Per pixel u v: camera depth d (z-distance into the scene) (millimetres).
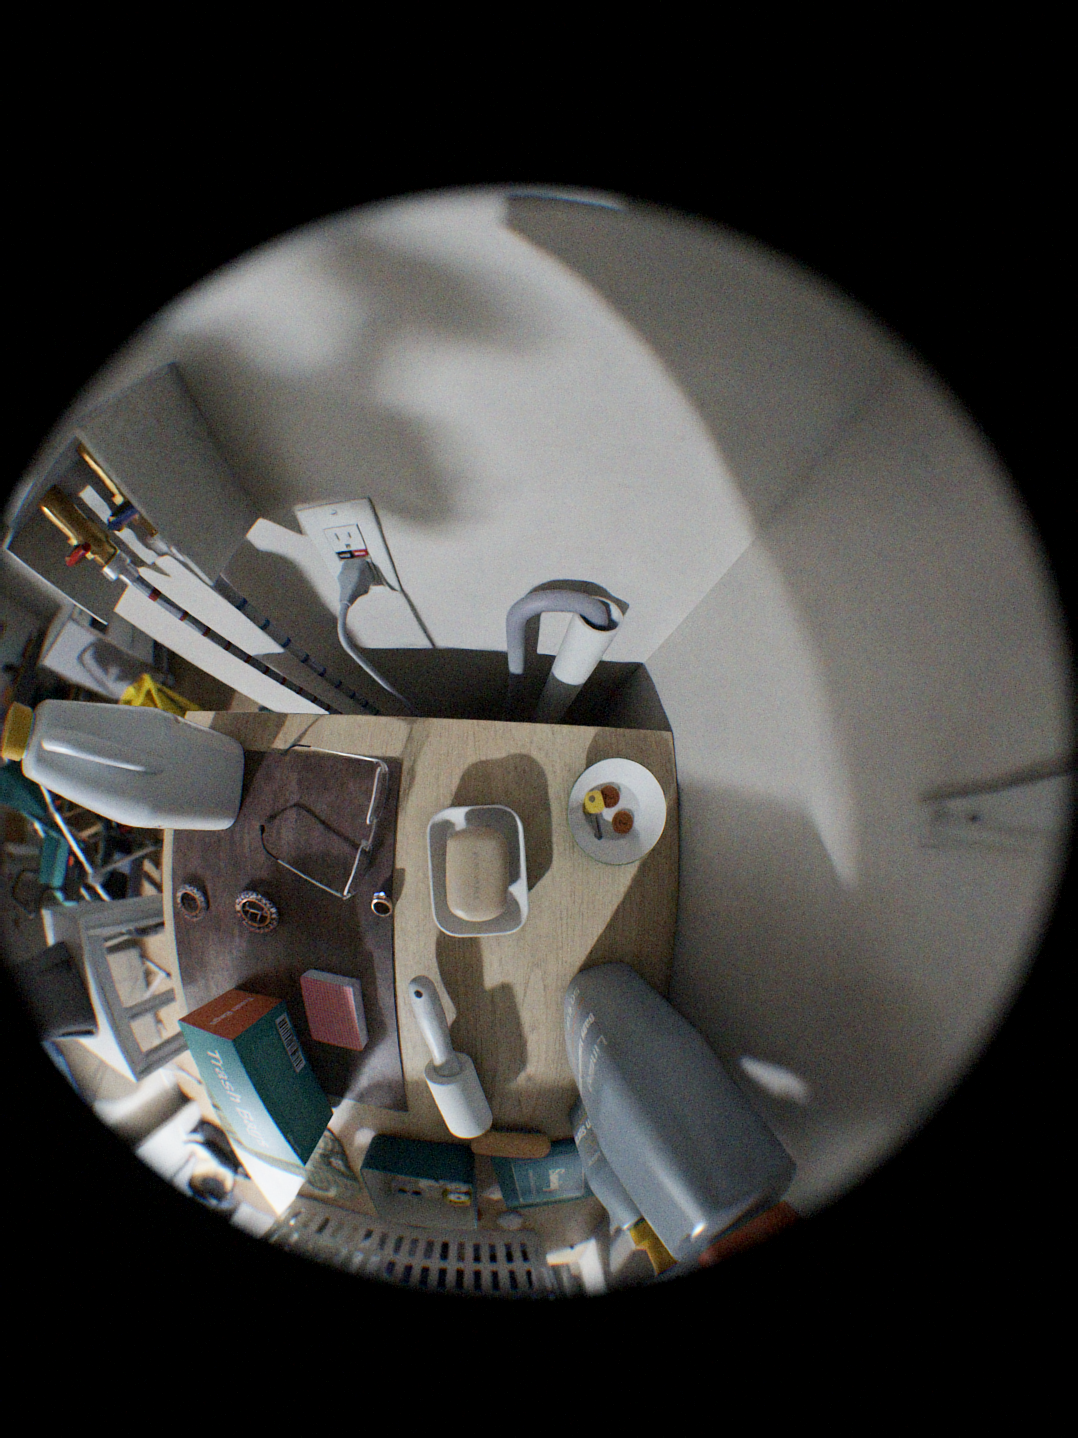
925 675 60
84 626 437
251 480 117
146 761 128
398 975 227
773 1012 112
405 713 659
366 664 265
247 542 172
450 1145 147
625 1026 145
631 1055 116
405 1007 216
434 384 89
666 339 52
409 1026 210
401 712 652
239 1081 87
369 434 114
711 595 242
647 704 392
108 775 95
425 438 124
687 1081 84
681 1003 214
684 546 199
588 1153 111
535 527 201
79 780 70
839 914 96
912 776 68
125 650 735
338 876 247
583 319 51
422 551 224
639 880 273
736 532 170
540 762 299
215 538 115
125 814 110
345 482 146
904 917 55
